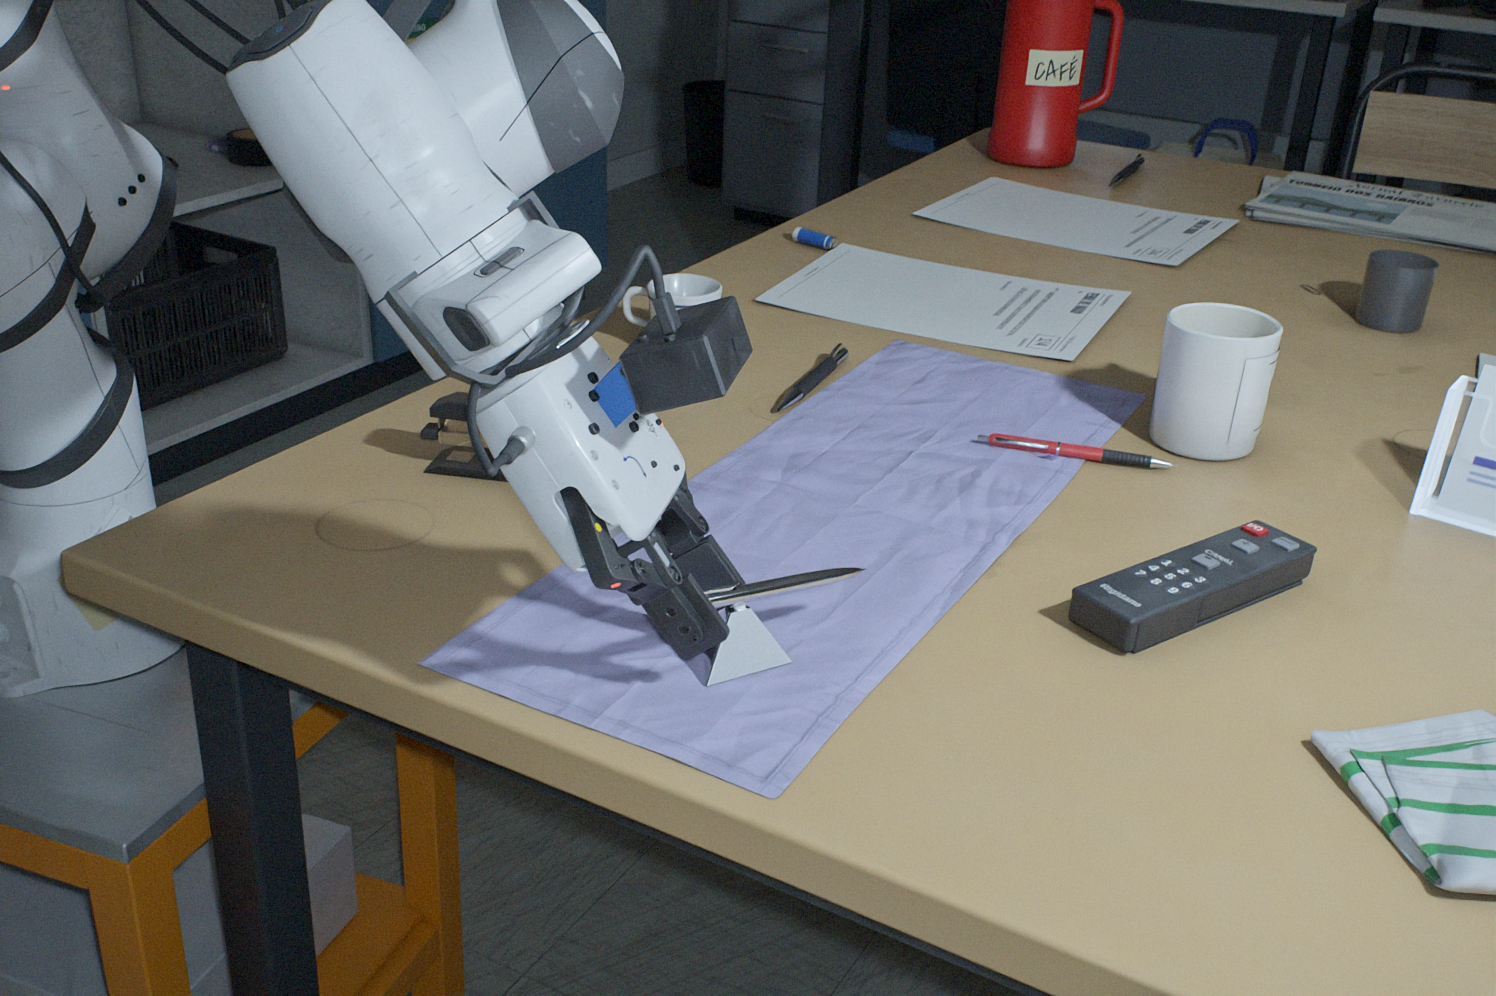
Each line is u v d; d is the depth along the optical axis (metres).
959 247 1.569
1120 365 1.275
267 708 0.992
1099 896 0.674
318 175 0.702
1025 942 0.654
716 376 0.713
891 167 4.298
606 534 0.742
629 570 0.744
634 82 4.594
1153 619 0.854
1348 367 1.291
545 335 0.731
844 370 1.241
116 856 0.983
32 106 1.018
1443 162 2.268
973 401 1.189
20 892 1.287
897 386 1.211
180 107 2.987
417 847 1.397
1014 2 1.827
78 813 1.003
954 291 1.436
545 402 0.727
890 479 1.052
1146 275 1.504
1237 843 0.712
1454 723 0.806
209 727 0.992
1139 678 0.836
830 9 2.584
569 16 0.782
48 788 1.025
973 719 0.793
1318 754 0.779
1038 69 1.833
